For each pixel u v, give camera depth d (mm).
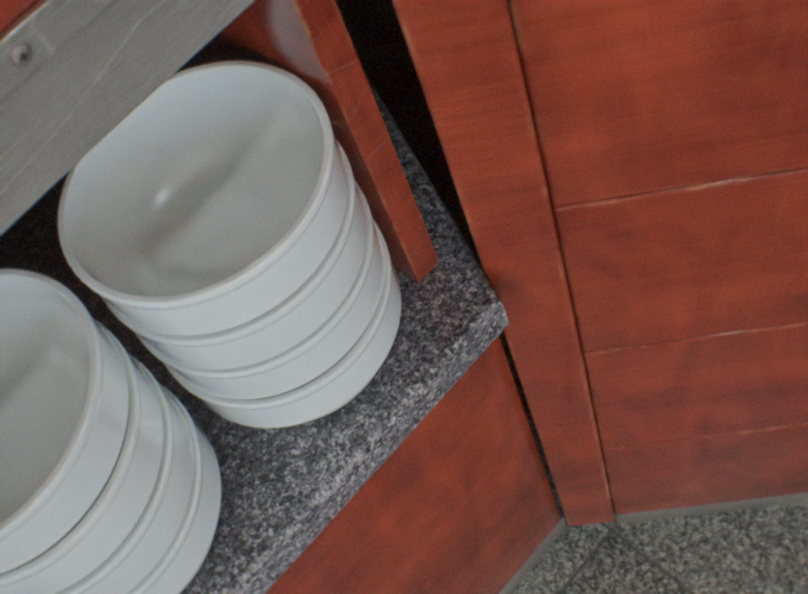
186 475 464
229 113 488
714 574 916
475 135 465
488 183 495
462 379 636
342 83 438
